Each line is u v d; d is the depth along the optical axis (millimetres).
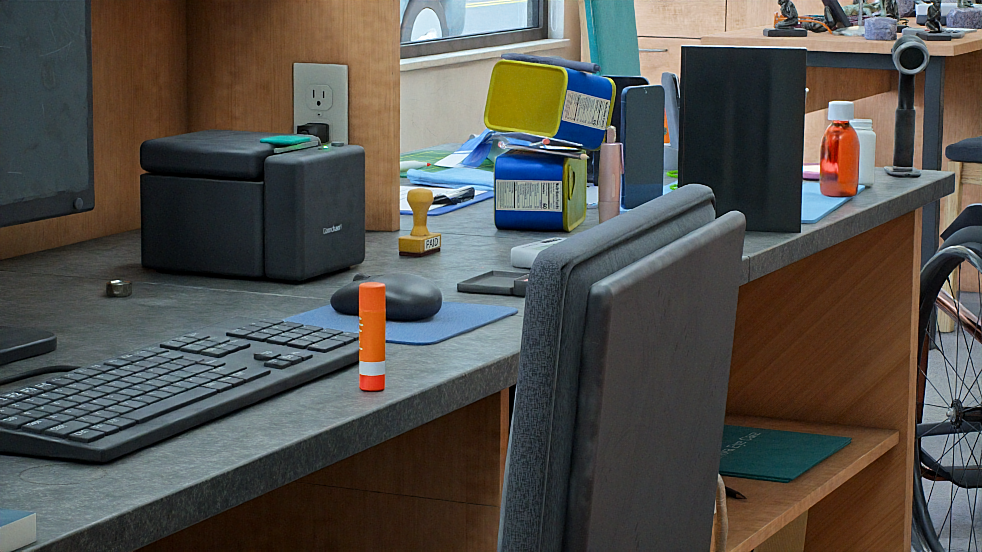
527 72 2859
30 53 2175
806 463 3252
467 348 2139
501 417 2210
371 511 2278
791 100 2823
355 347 2068
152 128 2857
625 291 1672
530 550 1666
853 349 3490
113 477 1674
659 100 3016
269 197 2451
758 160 2838
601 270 1702
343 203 2517
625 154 2984
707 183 2850
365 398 1932
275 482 1764
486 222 2913
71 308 2320
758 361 3553
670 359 1823
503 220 2842
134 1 2804
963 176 6284
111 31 2767
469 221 2920
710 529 2043
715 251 1912
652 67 8865
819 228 2896
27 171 2185
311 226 2459
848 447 3371
